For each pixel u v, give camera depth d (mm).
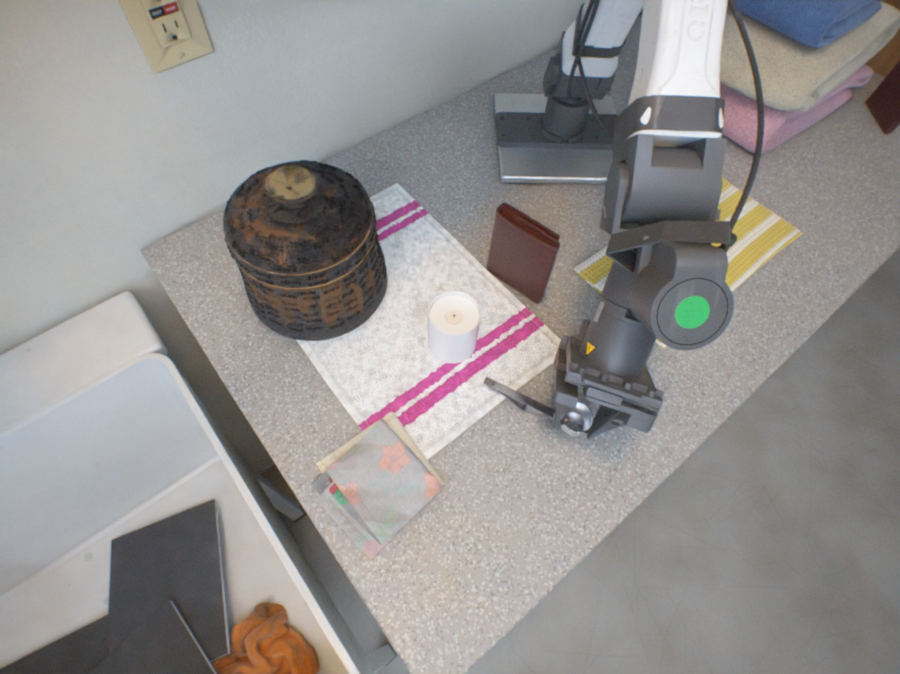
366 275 559
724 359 612
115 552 799
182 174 651
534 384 588
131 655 697
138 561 786
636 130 382
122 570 781
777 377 1627
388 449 530
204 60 571
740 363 610
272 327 587
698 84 370
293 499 1394
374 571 484
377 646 1227
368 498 510
